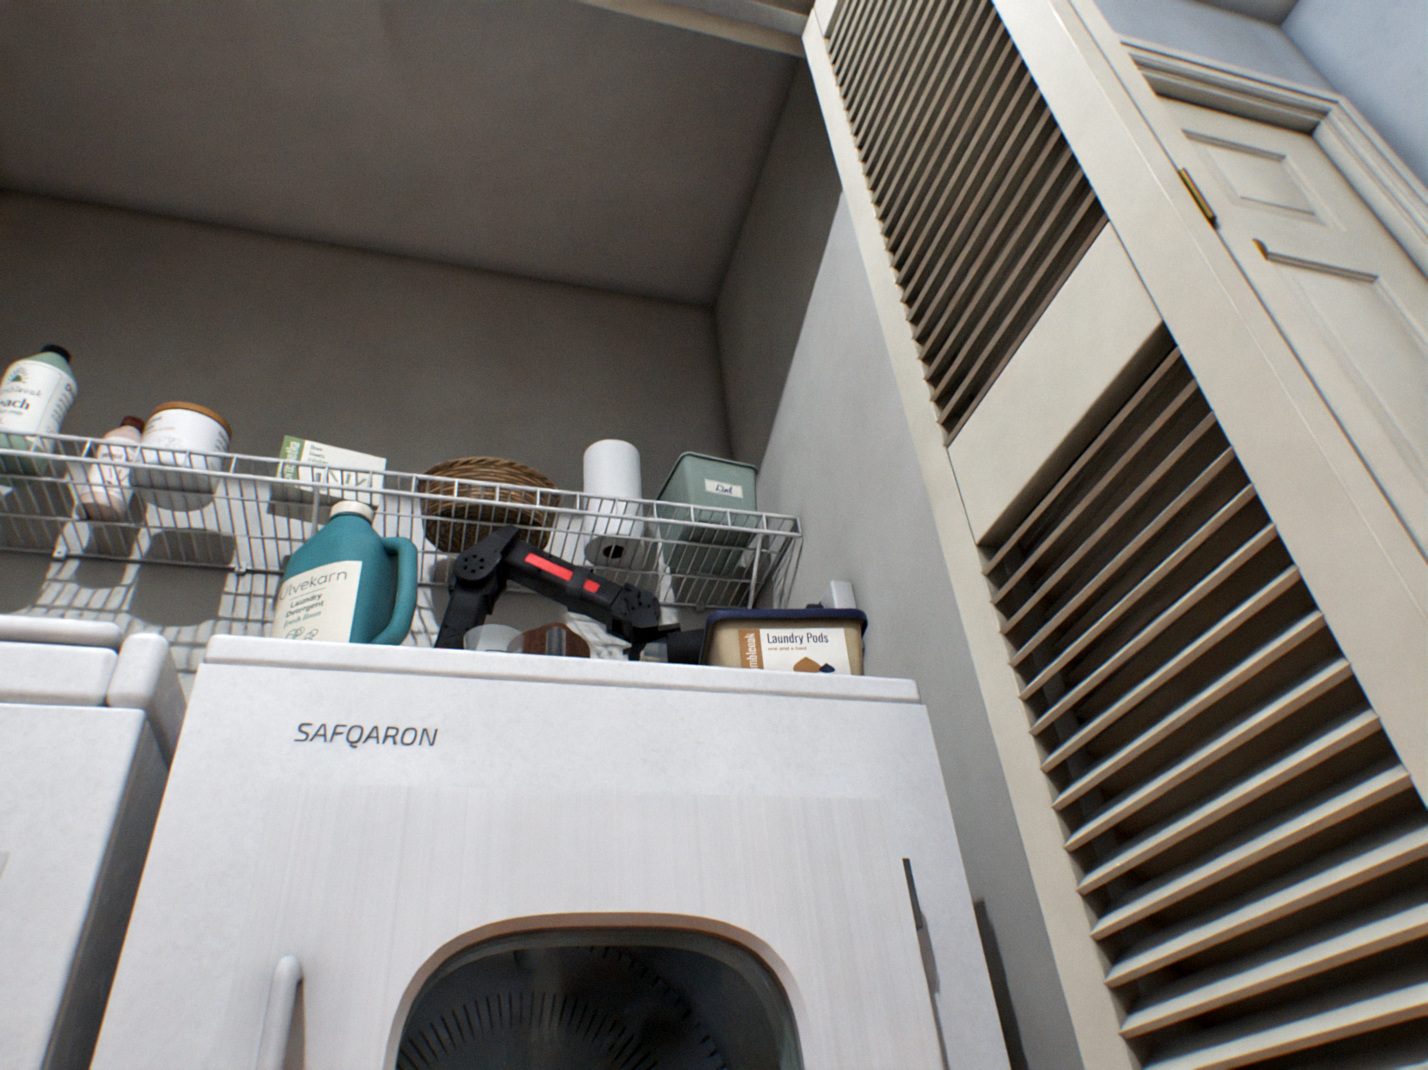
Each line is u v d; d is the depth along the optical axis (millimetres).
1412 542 525
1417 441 1247
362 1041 667
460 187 2213
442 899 736
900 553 1353
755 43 1601
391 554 1085
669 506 1688
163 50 1920
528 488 1620
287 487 1575
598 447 1878
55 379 1562
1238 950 645
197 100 2004
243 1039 649
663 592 1954
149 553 1700
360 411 2019
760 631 1082
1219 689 607
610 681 930
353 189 2194
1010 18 944
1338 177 1724
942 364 1026
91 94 1976
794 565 1762
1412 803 536
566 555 1943
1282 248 1481
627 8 1539
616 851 795
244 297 2120
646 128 2139
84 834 729
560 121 2109
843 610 1102
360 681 861
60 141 2048
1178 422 719
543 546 1759
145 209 2188
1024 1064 973
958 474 941
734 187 2274
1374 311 1441
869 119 1262
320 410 1991
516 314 2327
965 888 902
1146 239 719
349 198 2210
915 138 1118
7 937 677
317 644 871
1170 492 728
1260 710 590
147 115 2020
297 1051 653
